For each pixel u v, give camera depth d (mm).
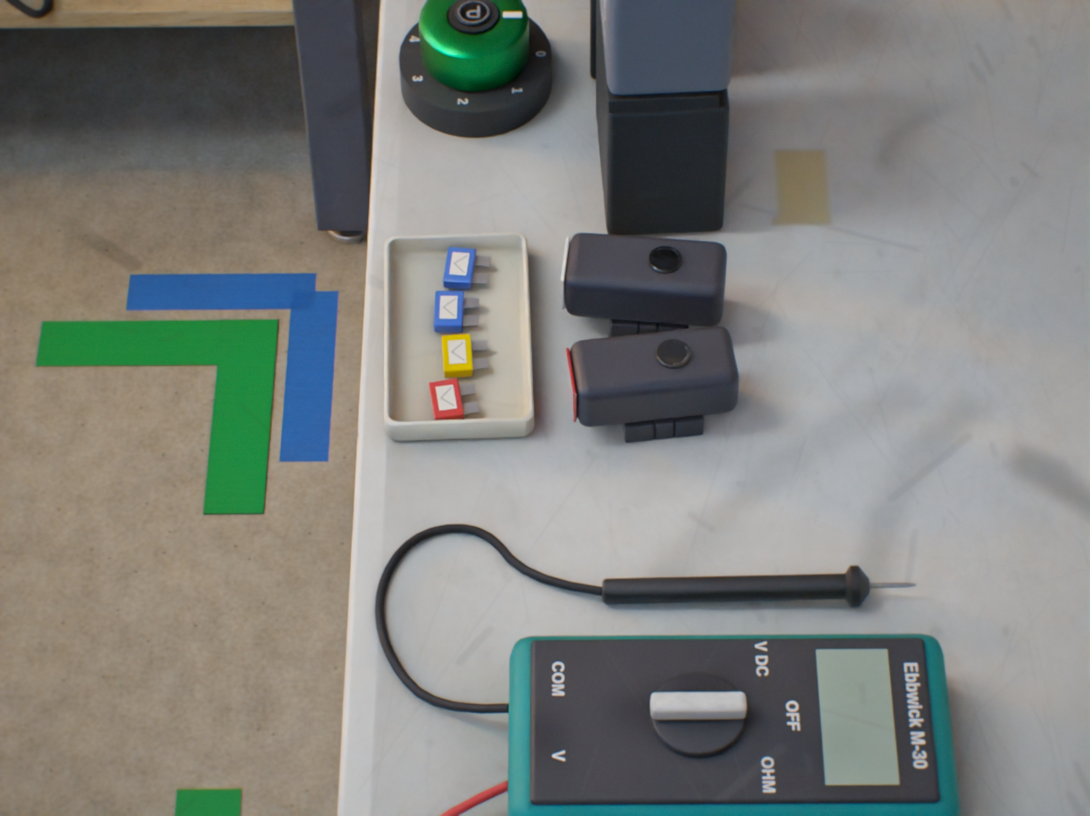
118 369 2301
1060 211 1181
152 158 2449
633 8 1071
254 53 2529
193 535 2195
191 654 2125
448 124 1208
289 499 2216
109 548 2188
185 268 2369
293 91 2498
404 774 1014
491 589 1064
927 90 1226
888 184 1191
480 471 1099
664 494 1091
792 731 983
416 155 1206
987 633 1048
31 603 2157
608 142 1130
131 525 2202
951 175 1194
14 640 2135
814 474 1096
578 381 1085
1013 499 1087
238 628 2140
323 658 2122
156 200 2418
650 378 1083
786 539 1077
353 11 2167
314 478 2228
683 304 1117
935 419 1112
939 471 1096
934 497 1088
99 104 2491
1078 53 1239
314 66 2213
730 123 1215
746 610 1056
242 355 2306
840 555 1072
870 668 999
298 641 2132
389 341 1129
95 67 2520
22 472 2236
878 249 1169
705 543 1076
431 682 1038
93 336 2322
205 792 2048
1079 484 1091
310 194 2420
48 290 2355
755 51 1243
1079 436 1106
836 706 989
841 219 1179
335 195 2329
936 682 998
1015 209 1182
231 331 2322
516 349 1135
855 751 977
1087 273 1159
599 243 1127
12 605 2156
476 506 1088
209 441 2253
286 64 2519
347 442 2250
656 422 1100
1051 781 1008
